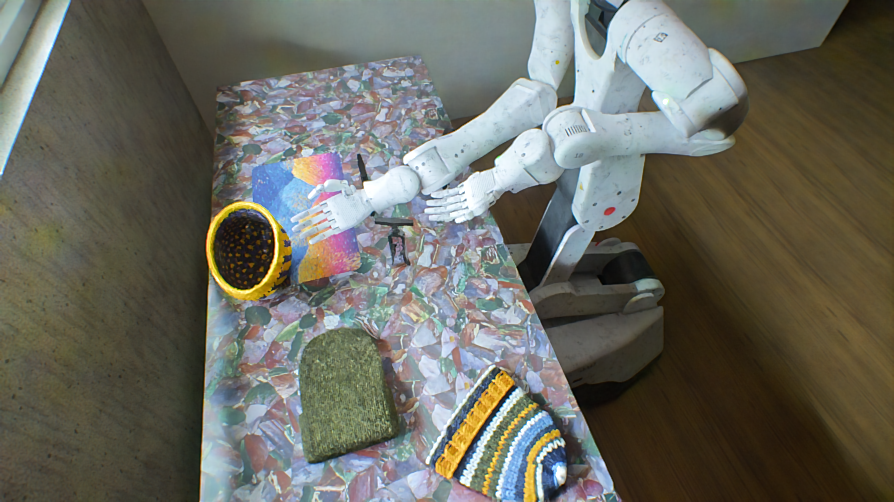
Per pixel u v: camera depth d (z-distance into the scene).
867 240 2.270
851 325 1.989
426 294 1.123
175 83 2.072
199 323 1.666
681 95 0.708
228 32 2.102
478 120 1.067
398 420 0.942
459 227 1.251
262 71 2.279
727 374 1.857
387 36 2.338
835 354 1.908
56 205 1.036
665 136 0.914
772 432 1.721
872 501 1.583
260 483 0.871
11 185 0.914
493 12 2.413
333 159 1.411
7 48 1.118
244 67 2.239
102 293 1.126
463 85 2.689
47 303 0.931
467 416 0.902
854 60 3.241
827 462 1.658
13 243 0.881
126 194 1.369
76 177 1.139
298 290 1.130
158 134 1.728
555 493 0.861
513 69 2.710
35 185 0.984
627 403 1.786
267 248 1.164
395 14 2.268
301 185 1.343
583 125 0.883
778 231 2.305
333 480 0.874
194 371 1.526
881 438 1.708
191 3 1.975
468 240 1.224
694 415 1.759
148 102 1.709
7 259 0.857
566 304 1.479
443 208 1.013
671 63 0.702
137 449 1.108
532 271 1.453
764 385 1.829
